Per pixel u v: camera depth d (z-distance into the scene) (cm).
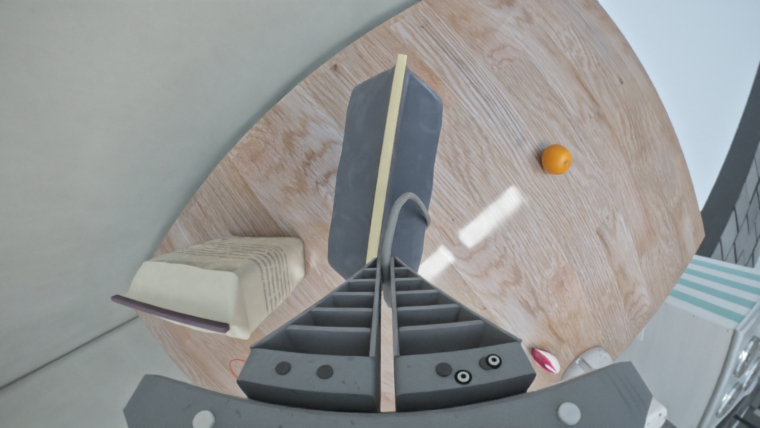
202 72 41.7
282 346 7.0
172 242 48.7
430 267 50.3
